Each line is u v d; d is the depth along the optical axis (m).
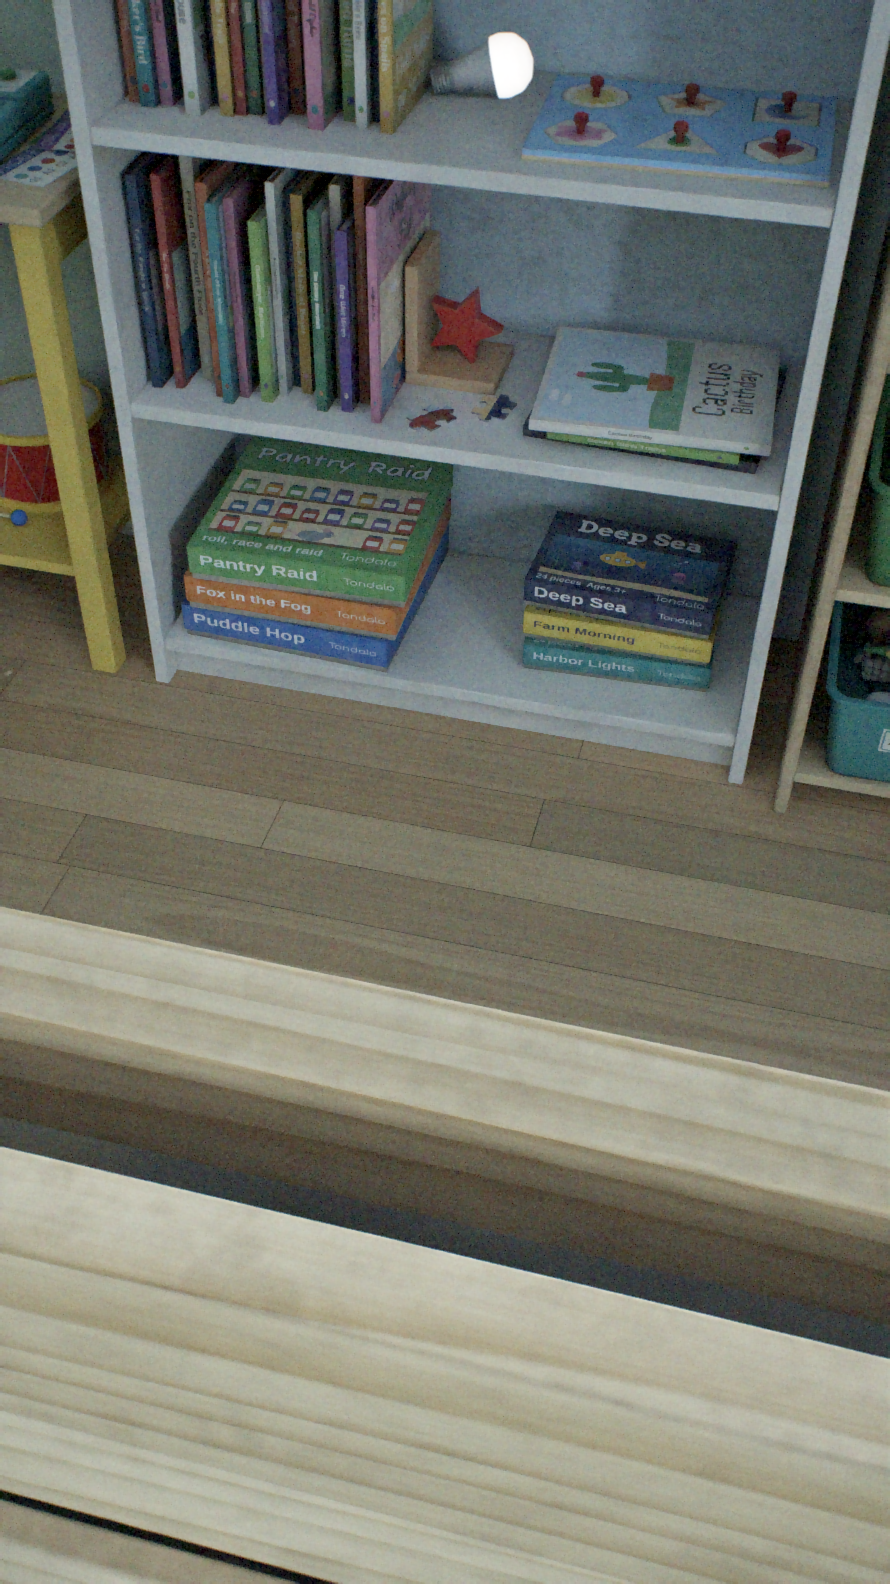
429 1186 0.247
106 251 1.603
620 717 1.847
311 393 1.742
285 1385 0.197
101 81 1.527
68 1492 0.219
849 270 1.739
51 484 1.981
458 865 1.759
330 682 1.962
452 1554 0.205
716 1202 0.221
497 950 1.666
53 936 0.238
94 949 0.237
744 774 1.854
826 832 1.805
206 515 1.896
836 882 1.746
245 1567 0.226
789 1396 0.187
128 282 1.666
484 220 1.781
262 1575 0.216
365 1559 0.210
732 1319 0.282
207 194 1.582
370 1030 0.227
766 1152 0.214
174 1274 0.196
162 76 1.546
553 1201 0.238
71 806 1.824
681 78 1.625
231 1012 0.229
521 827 1.806
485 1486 0.197
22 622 2.087
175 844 1.779
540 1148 0.221
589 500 1.993
